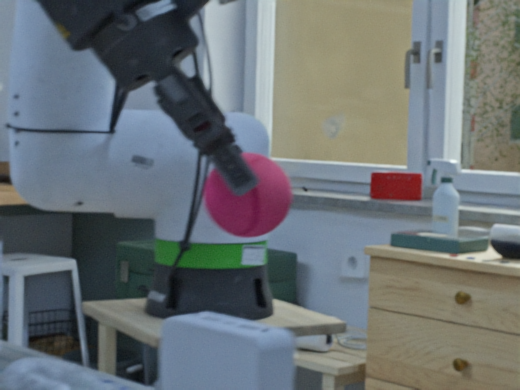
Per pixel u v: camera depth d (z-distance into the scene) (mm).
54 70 1265
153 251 3393
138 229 3975
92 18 819
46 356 1145
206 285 1280
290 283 3381
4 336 3851
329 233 3389
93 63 1285
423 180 3331
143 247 3449
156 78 830
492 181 3131
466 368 2501
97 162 1283
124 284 3516
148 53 829
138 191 1284
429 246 2620
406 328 2626
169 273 1282
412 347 2614
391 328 2661
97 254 4171
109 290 4121
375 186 3236
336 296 3376
